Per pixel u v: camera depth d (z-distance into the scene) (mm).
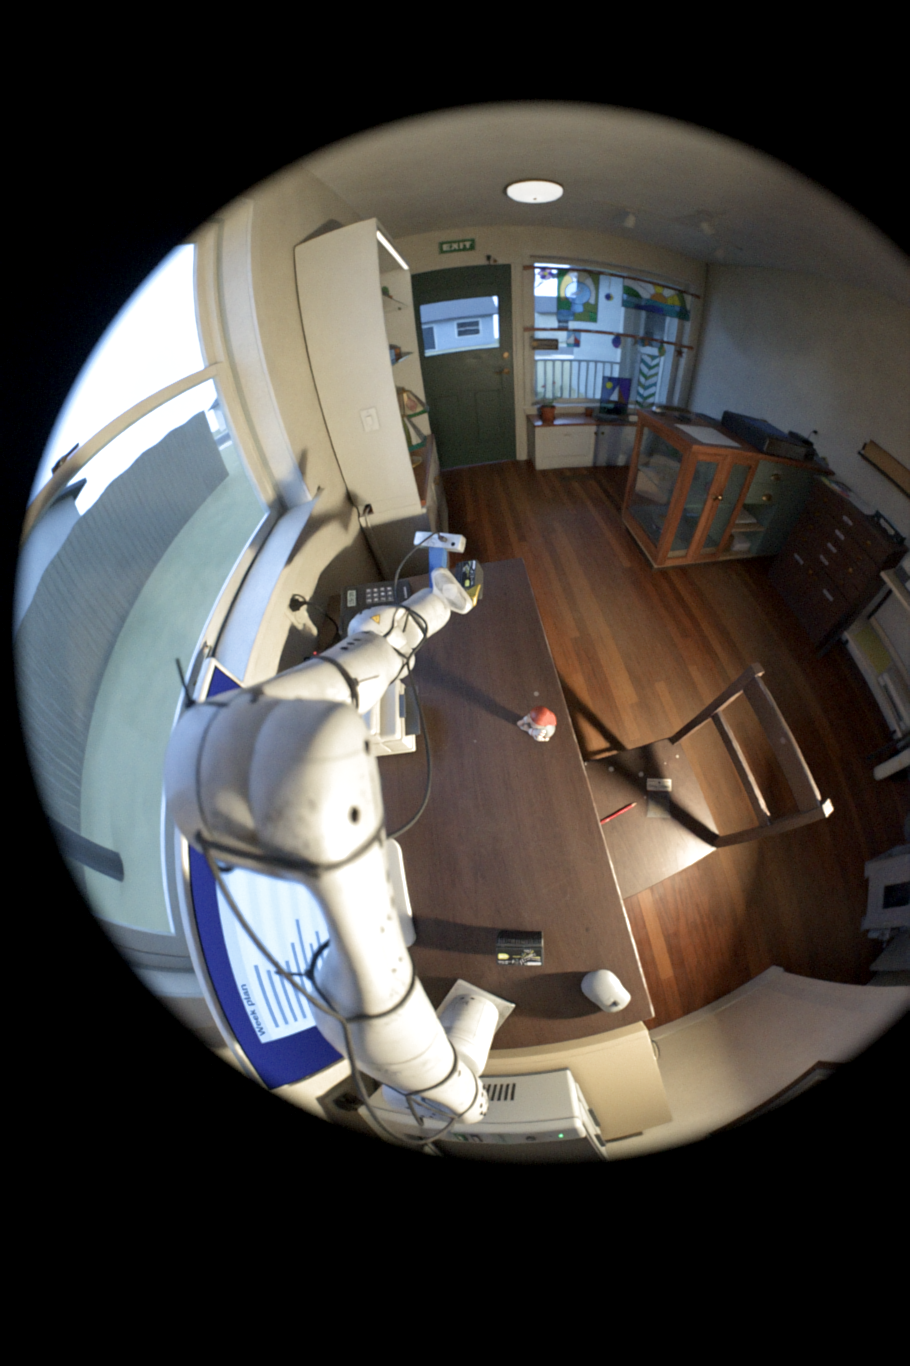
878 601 1338
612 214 825
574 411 2739
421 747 621
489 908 435
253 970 99
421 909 423
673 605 1863
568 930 410
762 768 1246
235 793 72
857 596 1253
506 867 485
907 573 911
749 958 688
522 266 1490
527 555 2119
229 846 63
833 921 659
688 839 730
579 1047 252
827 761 1211
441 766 599
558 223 1079
